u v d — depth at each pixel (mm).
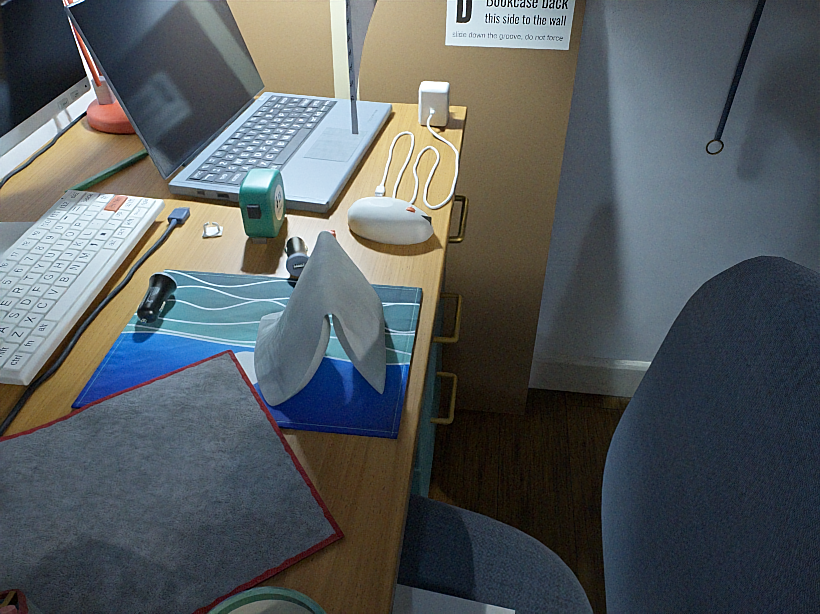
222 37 944
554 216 1271
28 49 695
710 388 414
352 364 582
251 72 1004
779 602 285
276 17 1083
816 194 1169
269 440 517
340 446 516
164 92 819
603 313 1408
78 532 457
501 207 1217
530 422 1479
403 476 494
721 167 1161
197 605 417
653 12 1015
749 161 1147
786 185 1166
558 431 1459
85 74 795
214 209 793
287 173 831
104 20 738
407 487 487
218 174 830
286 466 498
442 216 778
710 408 410
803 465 300
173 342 605
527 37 1047
